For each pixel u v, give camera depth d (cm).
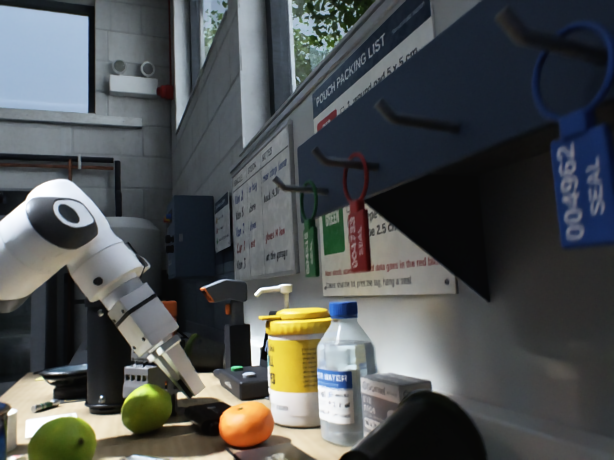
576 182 18.7
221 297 118.5
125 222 295.7
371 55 79.1
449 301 61.9
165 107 366.4
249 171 145.9
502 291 53.6
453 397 59.2
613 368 41.8
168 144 363.4
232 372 104.4
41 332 263.8
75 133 343.0
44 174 332.2
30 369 260.2
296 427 72.3
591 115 18.4
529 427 45.8
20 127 331.0
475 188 56.6
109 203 344.4
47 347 272.5
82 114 345.8
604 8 19.8
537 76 20.6
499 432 48.5
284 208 117.1
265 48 178.6
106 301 74.3
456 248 54.7
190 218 213.6
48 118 333.7
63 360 322.3
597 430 43.2
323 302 98.1
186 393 76.1
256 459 54.5
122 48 361.5
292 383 72.8
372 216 79.0
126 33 364.1
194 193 267.9
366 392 59.5
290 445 58.8
